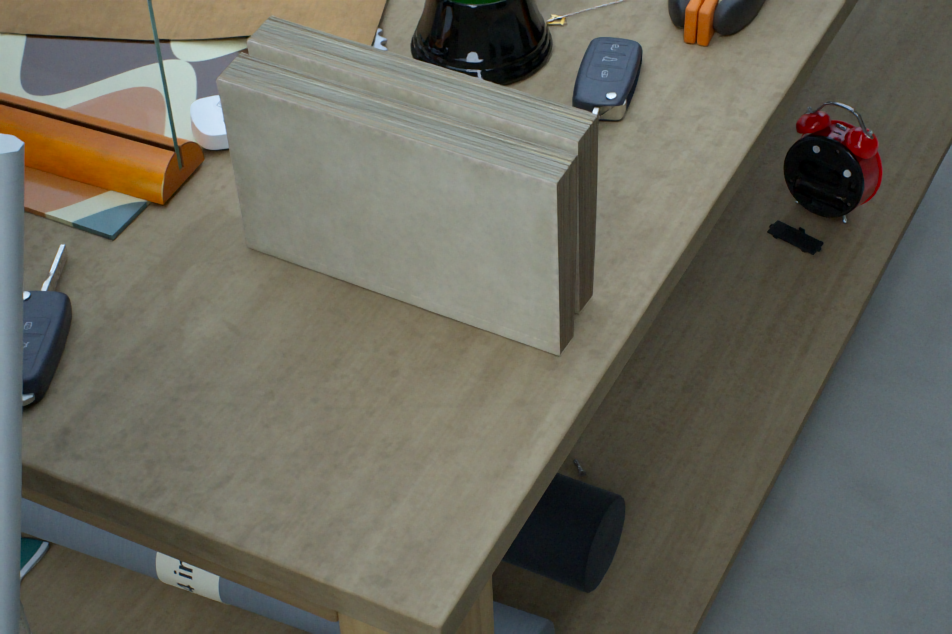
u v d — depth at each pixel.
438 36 0.995
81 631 1.513
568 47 1.027
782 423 1.665
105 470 0.797
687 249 0.901
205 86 1.003
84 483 0.792
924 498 1.904
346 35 1.026
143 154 0.926
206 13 1.053
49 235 0.917
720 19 1.016
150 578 1.552
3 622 0.482
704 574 1.538
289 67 0.851
